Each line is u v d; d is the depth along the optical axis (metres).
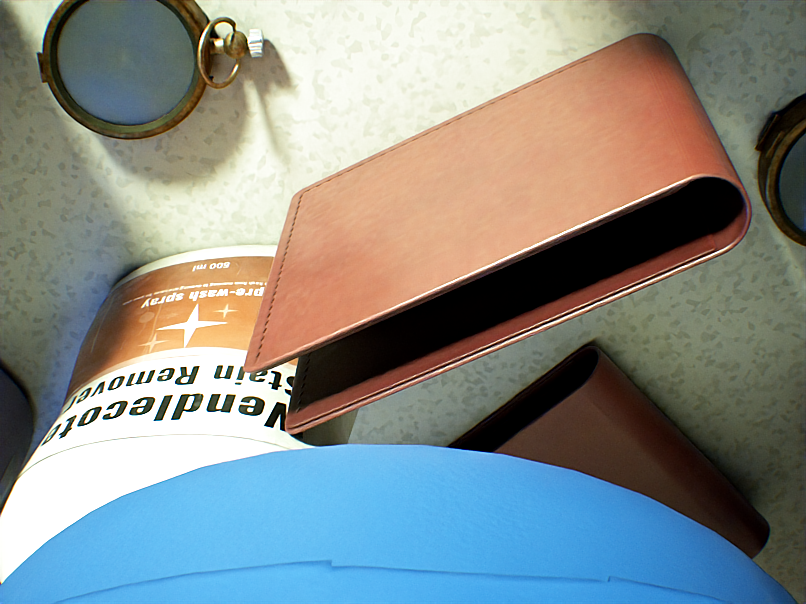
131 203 0.354
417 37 0.325
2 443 0.363
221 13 0.323
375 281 0.271
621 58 0.310
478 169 0.294
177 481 0.087
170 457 0.265
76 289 0.369
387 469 0.083
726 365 0.373
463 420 0.388
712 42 0.321
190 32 0.315
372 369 0.278
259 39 0.319
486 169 0.292
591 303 0.255
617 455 0.367
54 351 0.382
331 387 0.280
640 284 0.251
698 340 0.369
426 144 0.327
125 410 0.286
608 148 0.267
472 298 0.282
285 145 0.342
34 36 0.328
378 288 0.267
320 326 0.266
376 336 0.290
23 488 0.272
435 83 0.331
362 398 0.269
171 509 0.080
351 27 0.324
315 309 0.274
